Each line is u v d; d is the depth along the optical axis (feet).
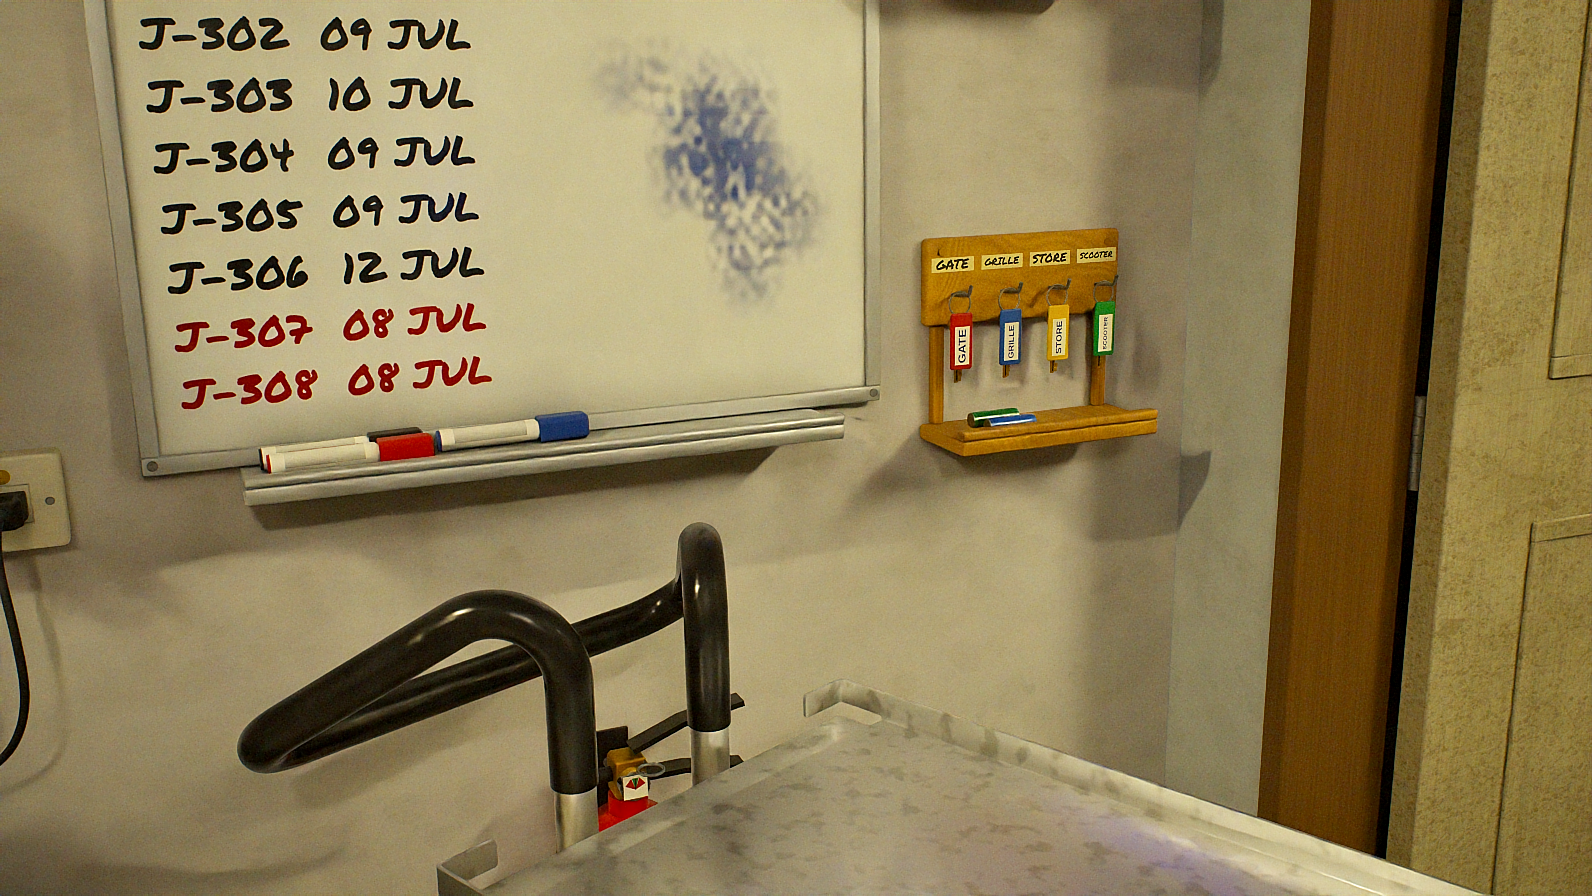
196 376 3.530
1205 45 4.515
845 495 4.367
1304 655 4.455
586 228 3.838
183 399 3.529
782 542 4.315
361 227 3.610
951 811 2.829
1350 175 4.128
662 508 4.137
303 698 2.772
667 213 3.918
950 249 4.281
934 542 4.530
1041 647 4.784
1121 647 4.920
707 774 3.084
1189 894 2.524
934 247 4.258
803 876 2.601
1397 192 4.211
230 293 3.521
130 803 3.720
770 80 3.955
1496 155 4.147
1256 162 4.359
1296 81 4.170
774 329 4.116
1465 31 4.125
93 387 3.479
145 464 3.513
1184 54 4.518
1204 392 4.698
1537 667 4.668
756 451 4.218
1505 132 4.141
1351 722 4.599
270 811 3.870
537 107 3.720
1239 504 4.597
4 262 3.349
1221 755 4.816
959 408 4.463
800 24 3.955
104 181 3.396
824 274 4.142
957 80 4.224
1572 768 4.836
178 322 3.488
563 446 3.692
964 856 2.661
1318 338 4.209
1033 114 4.349
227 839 3.839
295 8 3.445
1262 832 2.648
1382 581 4.522
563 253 3.827
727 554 4.251
